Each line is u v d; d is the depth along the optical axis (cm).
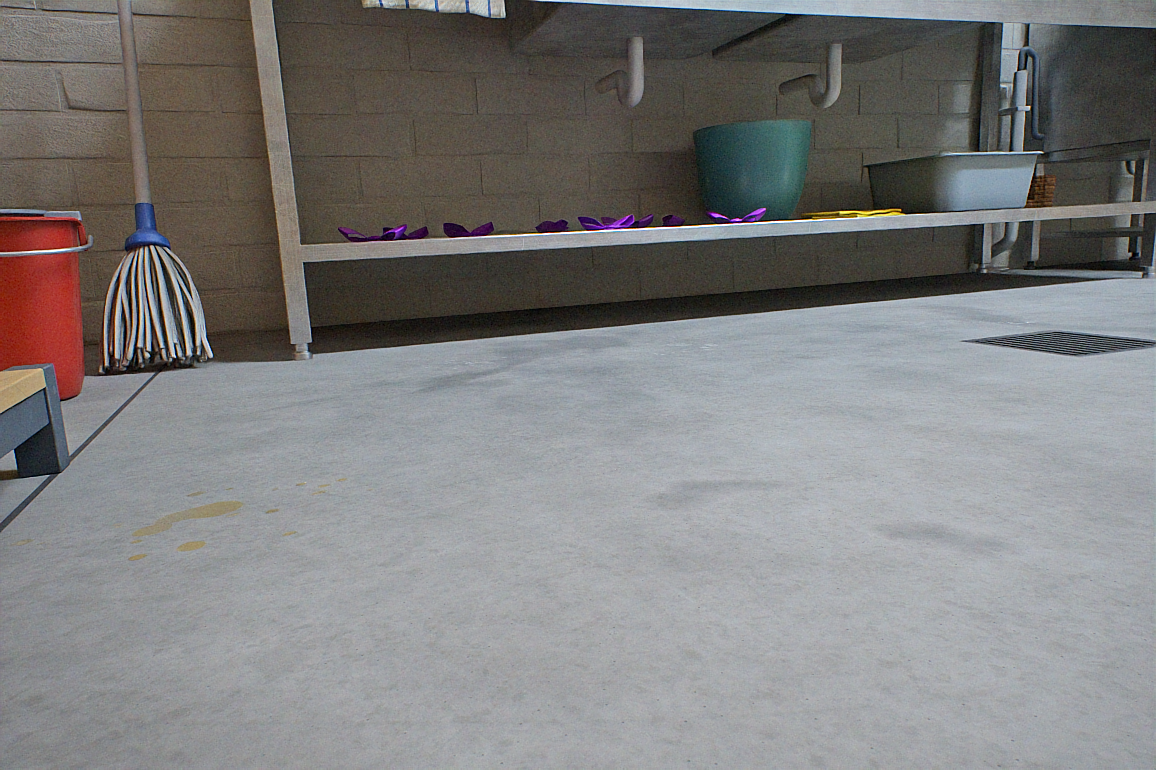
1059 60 245.1
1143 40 222.0
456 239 145.2
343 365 131.1
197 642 40.9
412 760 30.8
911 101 246.7
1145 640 36.9
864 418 79.5
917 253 256.7
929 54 246.4
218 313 187.9
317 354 145.9
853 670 35.4
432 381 112.3
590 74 210.2
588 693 34.6
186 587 47.6
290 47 184.7
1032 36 252.7
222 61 180.4
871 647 37.2
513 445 75.8
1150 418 74.5
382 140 194.7
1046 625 38.5
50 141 171.7
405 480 66.5
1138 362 100.9
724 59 208.5
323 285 195.4
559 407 91.4
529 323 179.8
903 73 244.1
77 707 35.7
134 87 146.0
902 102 245.6
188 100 179.2
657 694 34.2
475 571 47.7
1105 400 82.2
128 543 55.4
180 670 38.3
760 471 64.2
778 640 38.2
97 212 176.6
